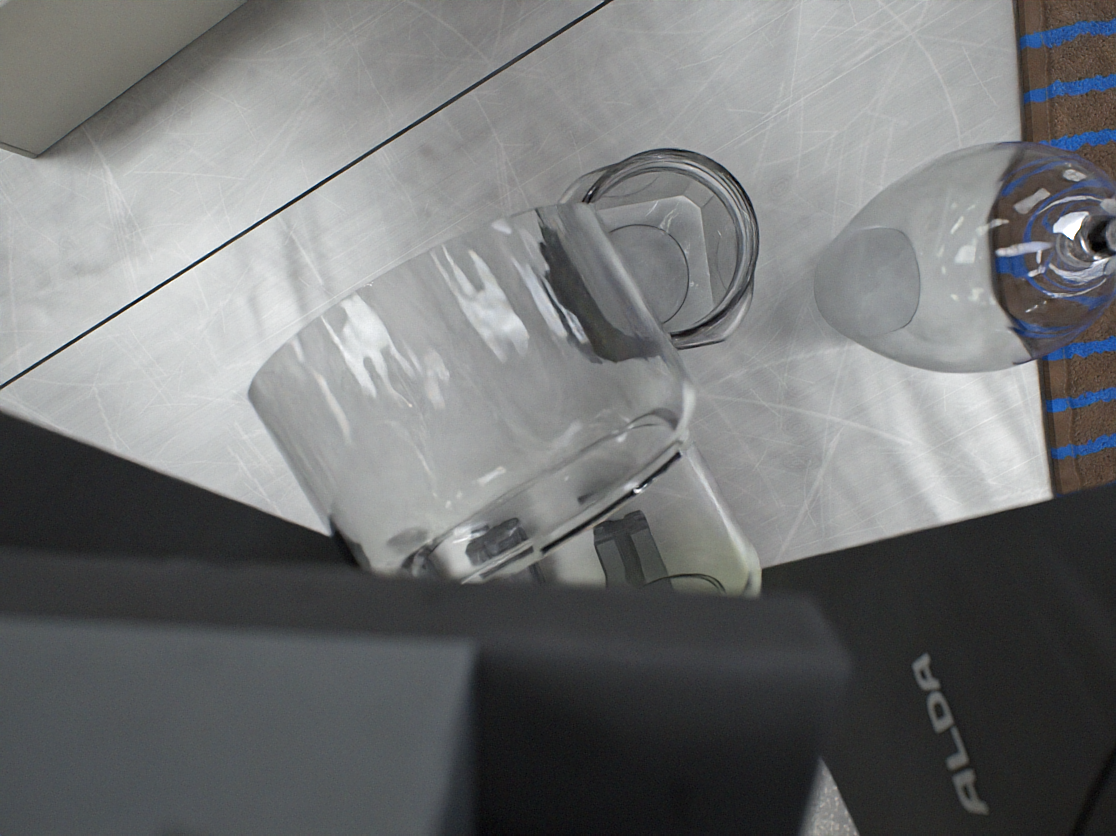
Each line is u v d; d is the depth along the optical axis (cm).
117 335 31.2
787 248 29.3
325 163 29.6
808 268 29.4
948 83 28.1
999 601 6.0
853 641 8.8
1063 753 5.2
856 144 28.6
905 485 30.6
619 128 28.9
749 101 28.5
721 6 28.1
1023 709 5.6
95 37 26.0
